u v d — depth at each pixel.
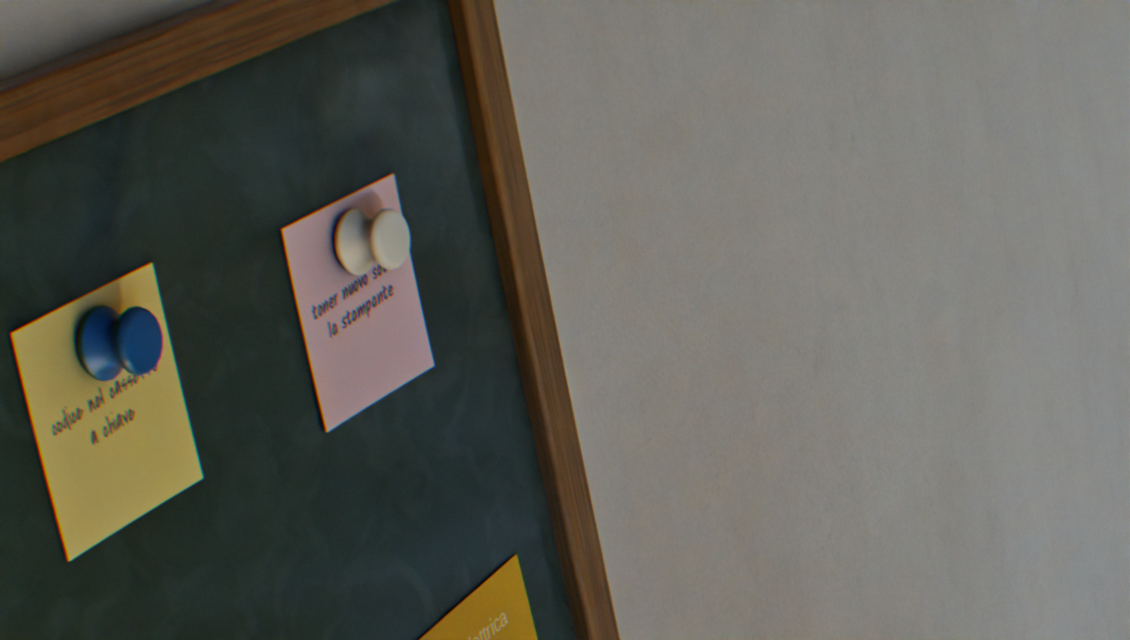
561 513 1.137
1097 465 1.771
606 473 1.205
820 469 1.401
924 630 1.518
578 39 1.184
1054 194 1.708
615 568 1.211
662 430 1.252
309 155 0.985
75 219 0.865
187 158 0.919
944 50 1.552
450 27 1.070
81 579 0.868
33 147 0.835
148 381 0.899
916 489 1.510
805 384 1.386
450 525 1.070
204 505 0.928
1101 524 1.776
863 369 1.449
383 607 1.027
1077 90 1.748
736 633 1.315
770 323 1.352
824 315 1.407
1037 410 1.676
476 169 1.088
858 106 1.447
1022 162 1.659
